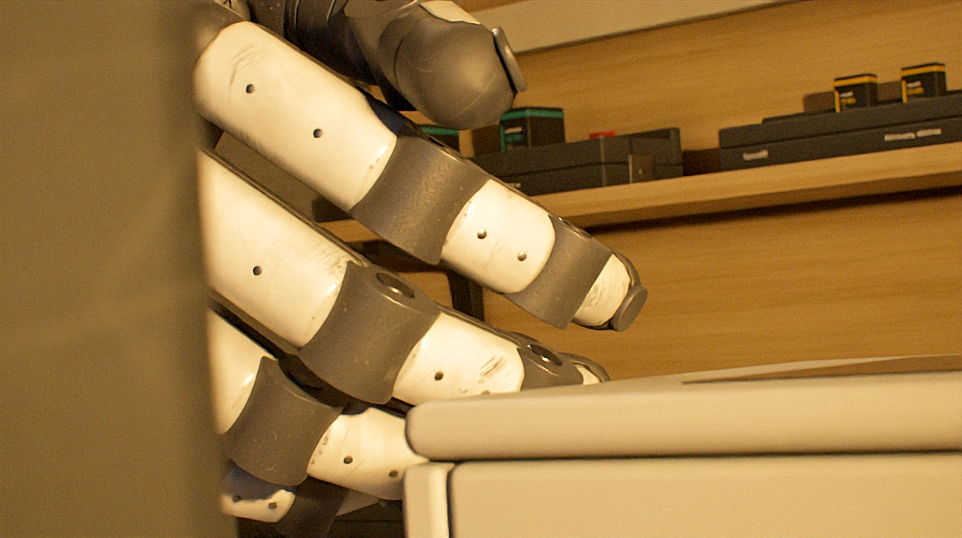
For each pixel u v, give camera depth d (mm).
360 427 452
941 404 273
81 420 104
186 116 110
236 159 2442
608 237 2033
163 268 108
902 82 1703
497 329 454
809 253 1870
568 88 2064
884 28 1810
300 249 437
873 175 1622
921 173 1593
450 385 441
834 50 1846
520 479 316
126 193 107
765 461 291
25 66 103
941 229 1775
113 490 105
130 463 106
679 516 298
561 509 311
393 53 428
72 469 103
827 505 283
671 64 1974
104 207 106
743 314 1922
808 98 1867
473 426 322
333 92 441
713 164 1942
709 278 1948
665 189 1766
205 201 112
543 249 443
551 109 1995
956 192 1764
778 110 1890
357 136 434
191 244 110
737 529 292
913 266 1795
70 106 105
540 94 2091
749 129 1758
